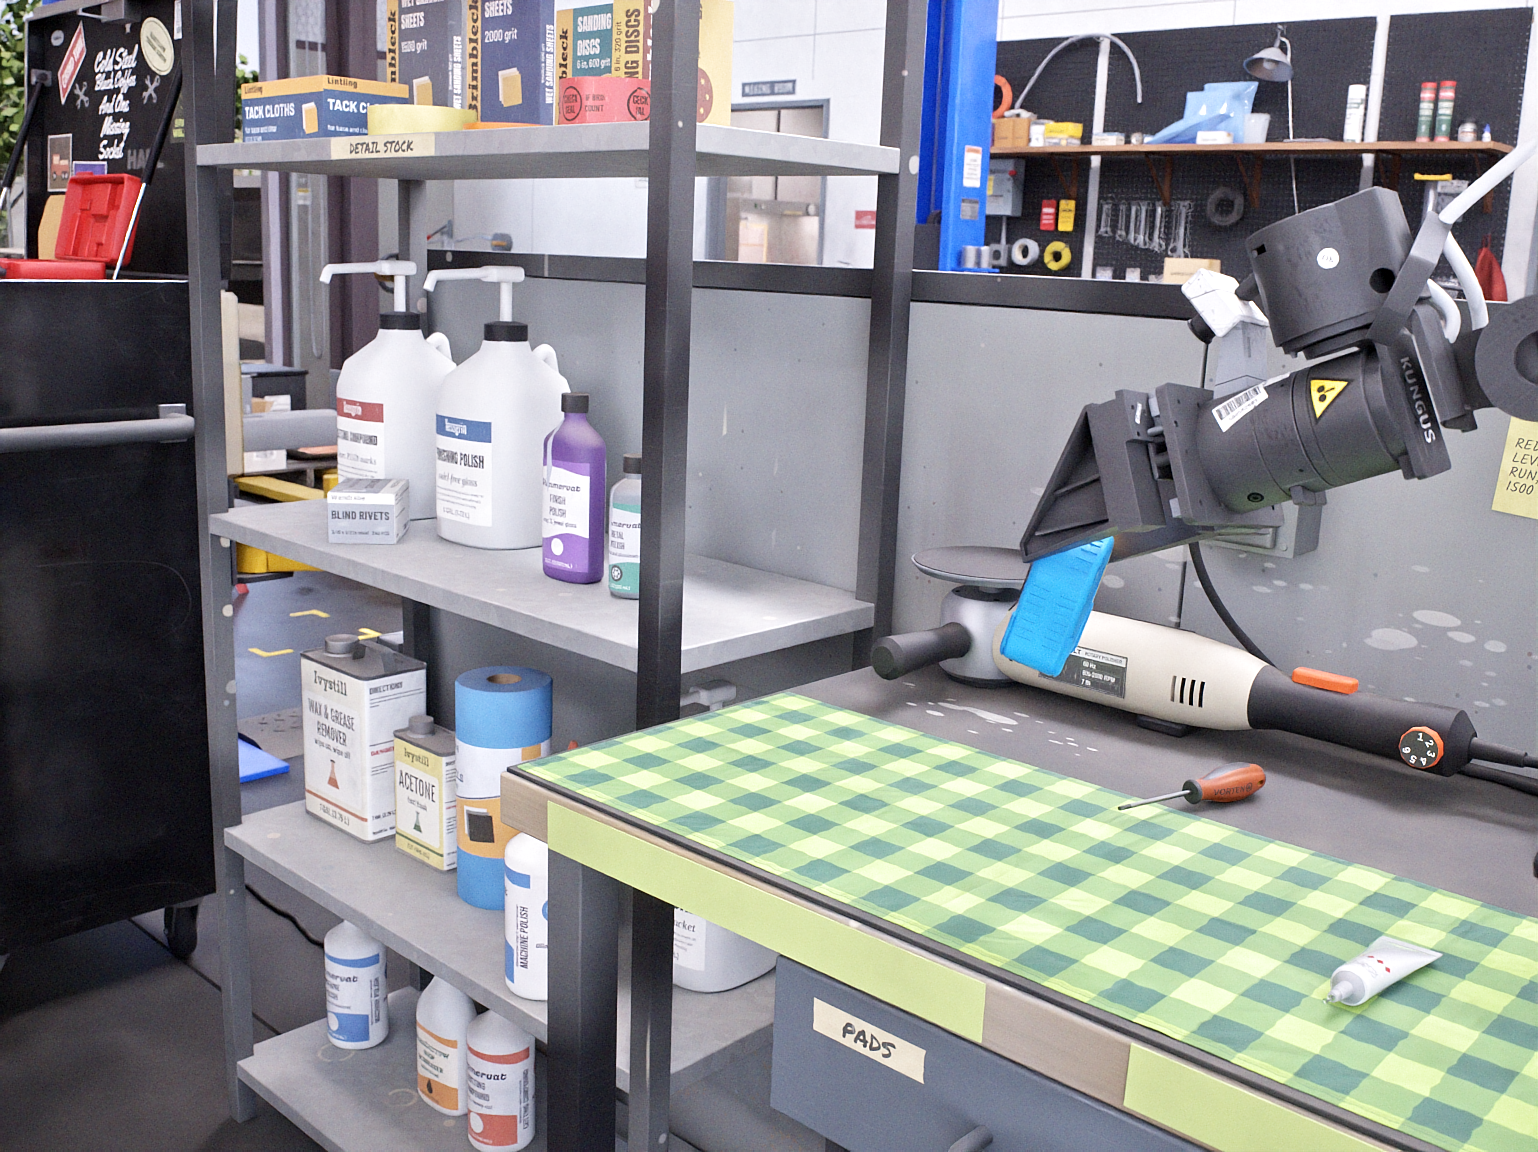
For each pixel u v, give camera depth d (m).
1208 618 1.353
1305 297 0.694
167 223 2.491
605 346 1.875
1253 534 0.810
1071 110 6.896
